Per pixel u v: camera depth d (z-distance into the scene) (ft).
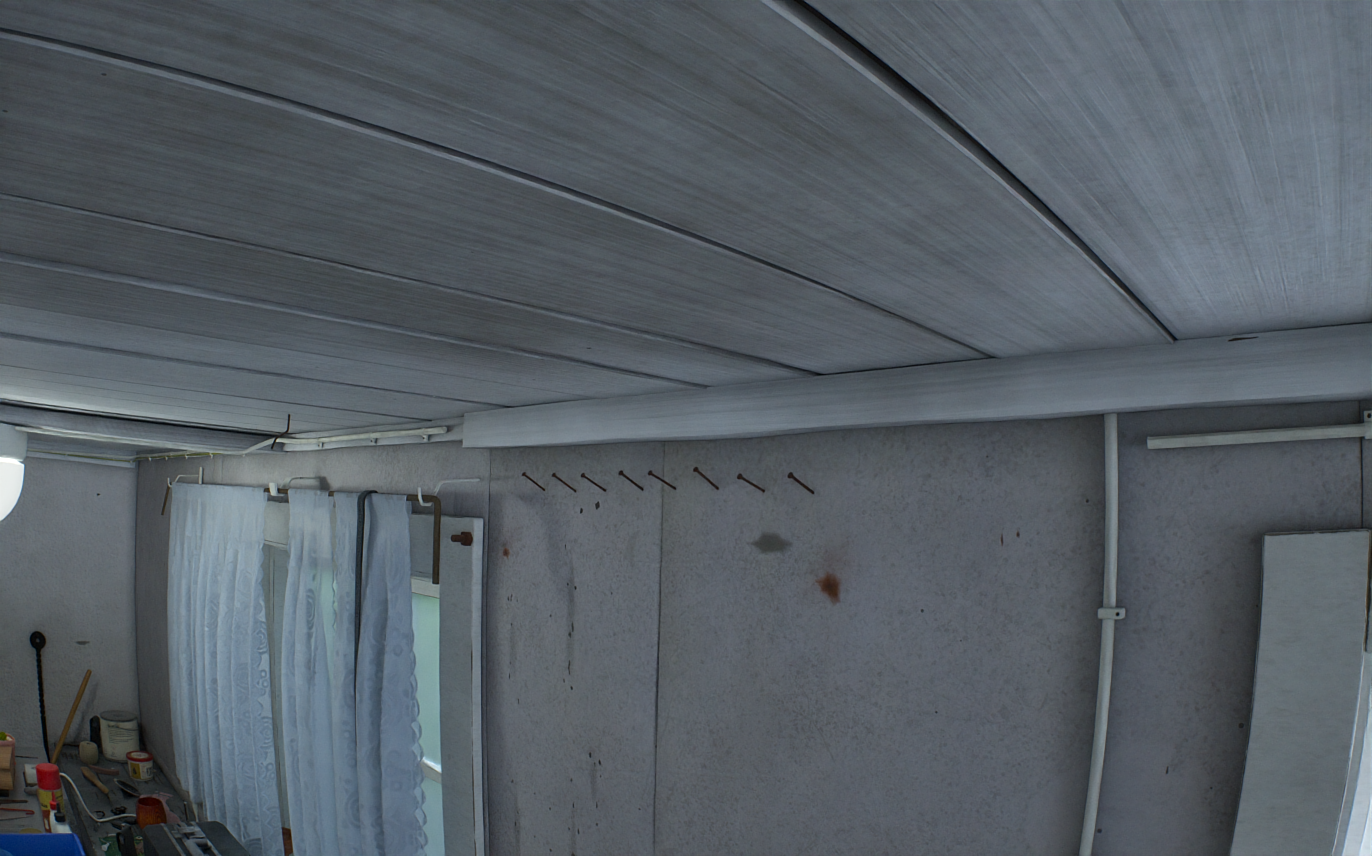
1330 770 1.390
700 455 2.859
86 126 0.768
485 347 2.103
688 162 0.970
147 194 1.001
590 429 3.057
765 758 2.536
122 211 1.057
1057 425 2.058
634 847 2.868
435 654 5.188
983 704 2.093
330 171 0.976
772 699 2.549
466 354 2.207
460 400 3.238
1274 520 1.643
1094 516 1.962
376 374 2.635
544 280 1.504
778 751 2.507
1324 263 1.113
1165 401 1.757
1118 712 1.840
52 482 8.317
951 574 2.212
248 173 0.963
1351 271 1.129
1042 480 2.070
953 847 2.073
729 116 0.845
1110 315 1.553
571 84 0.780
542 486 3.407
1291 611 1.533
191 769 5.891
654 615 2.923
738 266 1.392
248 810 4.803
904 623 2.287
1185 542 1.792
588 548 3.184
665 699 2.841
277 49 0.674
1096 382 1.876
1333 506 1.543
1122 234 1.111
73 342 2.101
